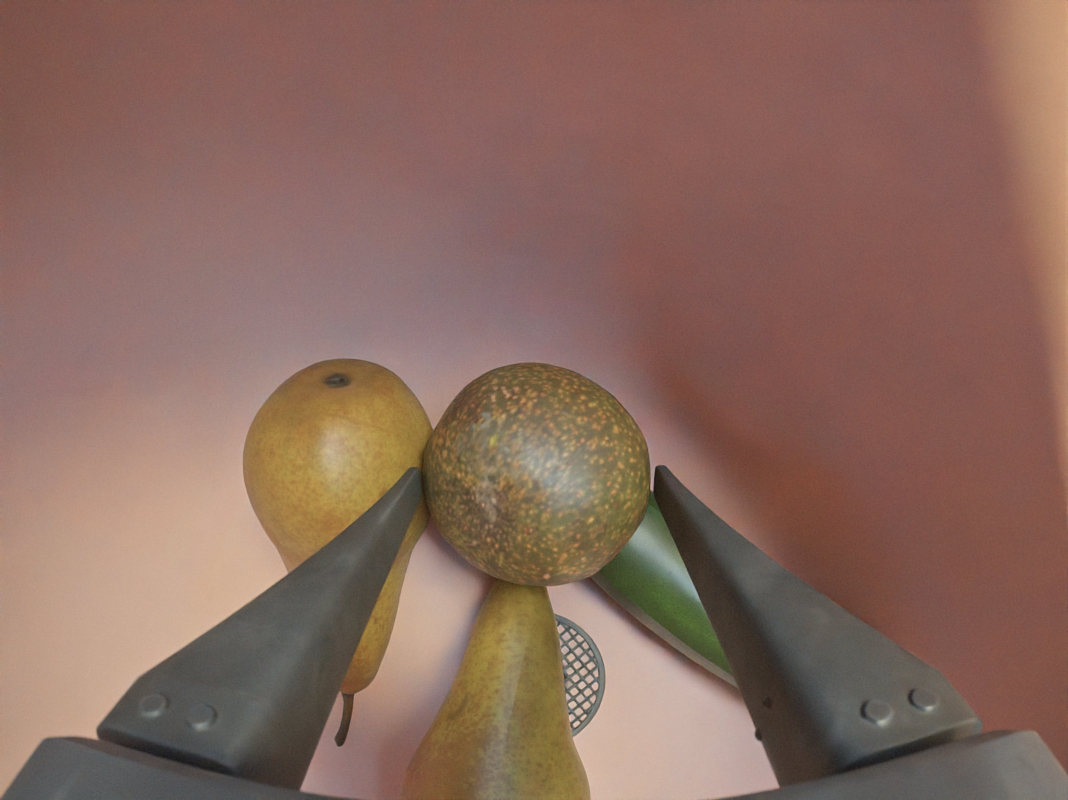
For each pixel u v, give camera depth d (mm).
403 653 223
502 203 188
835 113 127
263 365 196
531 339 235
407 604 229
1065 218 95
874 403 195
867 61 106
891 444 196
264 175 142
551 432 140
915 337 168
